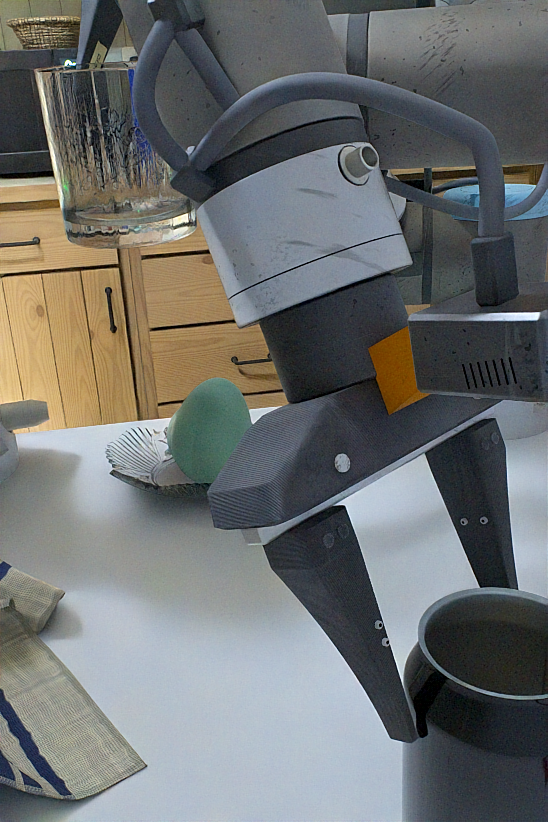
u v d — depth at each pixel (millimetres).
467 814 248
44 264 1871
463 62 300
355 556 241
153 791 352
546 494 589
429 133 314
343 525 239
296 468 224
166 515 590
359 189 240
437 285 665
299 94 205
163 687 415
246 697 405
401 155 326
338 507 244
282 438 233
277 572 247
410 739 252
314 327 246
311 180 234
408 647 435
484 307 208
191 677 421
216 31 231
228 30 230
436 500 590
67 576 519
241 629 458
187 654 439
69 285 1899
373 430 245
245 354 2044
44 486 647
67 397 1996
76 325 1936
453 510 299
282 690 408
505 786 238
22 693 415
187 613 475
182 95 241
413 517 568
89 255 1883
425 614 271
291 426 235
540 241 650
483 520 289
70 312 1922
